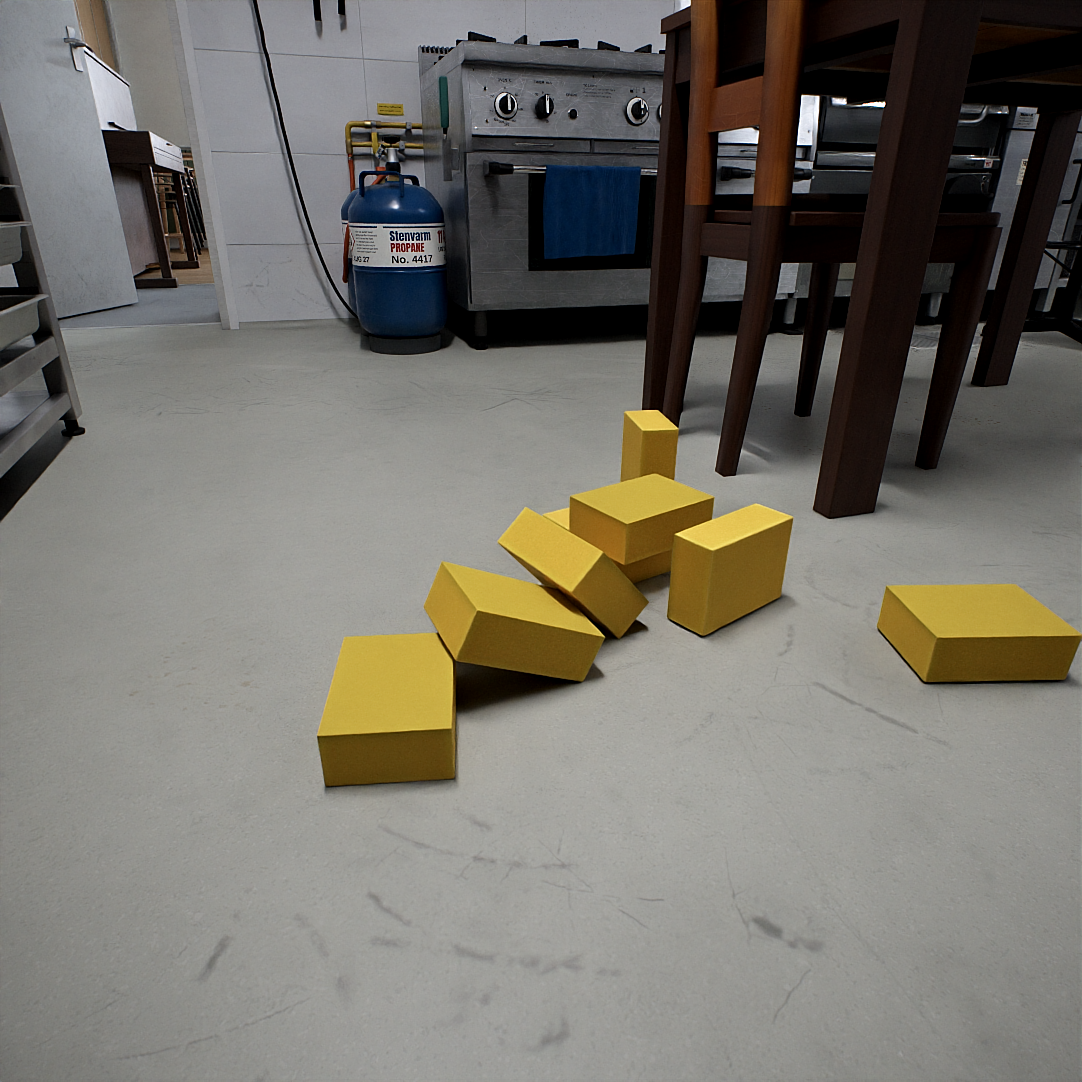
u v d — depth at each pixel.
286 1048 0.426
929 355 2.400
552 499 1.215
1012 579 0.964
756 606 0.881
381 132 2.694
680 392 1.485
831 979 0.466
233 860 0.547
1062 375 2.122
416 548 1.041
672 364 1.480
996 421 1.667
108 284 3.259
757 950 0.483
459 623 0.686
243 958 0.476
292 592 0.922
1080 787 0.620
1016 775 0.633
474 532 1.092
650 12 2.811
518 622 0.688
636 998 0.454
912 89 0.901
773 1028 0.438
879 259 0.984
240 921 0.501
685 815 0.590
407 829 0.575
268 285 2.782
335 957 0.477
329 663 0.781
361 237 2.203
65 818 0.583
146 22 6.726
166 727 0.685
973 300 1.229
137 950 0.481
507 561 1.005
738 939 0.491
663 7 2.818
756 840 0.567
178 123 7.101
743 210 1.262
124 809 0.592
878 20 0.939
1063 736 0.680
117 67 6.691
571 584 0.762
